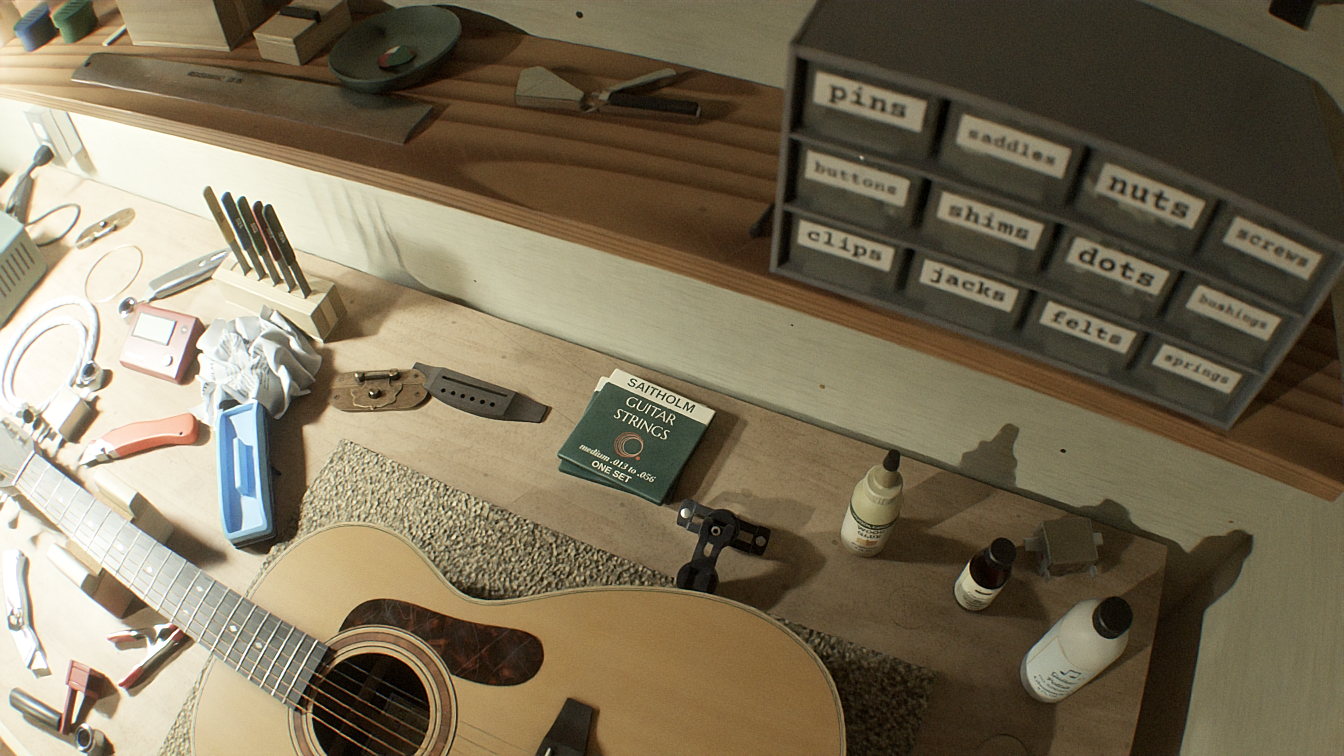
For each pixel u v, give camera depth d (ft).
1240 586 2.307
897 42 1.166
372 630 2.034
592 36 1.950
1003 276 1.330
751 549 2.494
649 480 2.590
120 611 2.307
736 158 1.724
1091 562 2.388
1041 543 2.454
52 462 2.652
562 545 2.508
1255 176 1.036
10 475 2.333
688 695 1.933
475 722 1.899
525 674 1.967
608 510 2.599
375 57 1.958
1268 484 2.145
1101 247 1.219
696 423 2.701
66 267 3.242
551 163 1.720
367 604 2.073
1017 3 1.257
